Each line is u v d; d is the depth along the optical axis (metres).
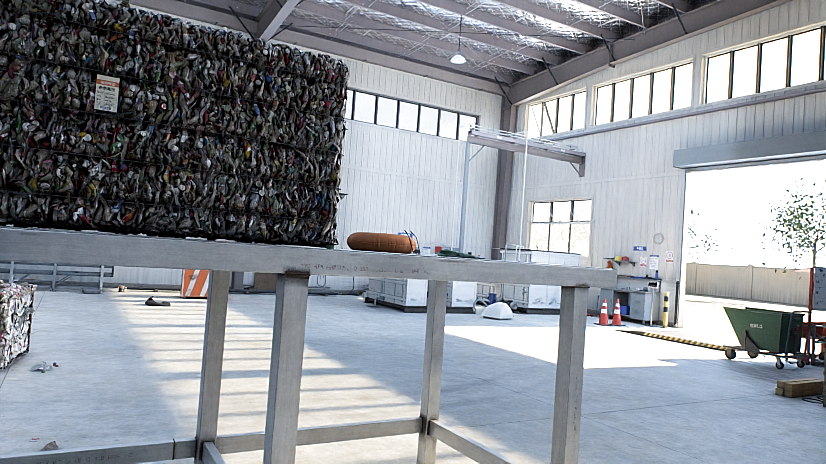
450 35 18.699
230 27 17.317
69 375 6.035
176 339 8.583
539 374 7.865
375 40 19.251
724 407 6.680
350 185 19.428
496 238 22.368
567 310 2.991
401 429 4.005
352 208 19.453
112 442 4.202
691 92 15.921
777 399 7.330
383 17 17.628
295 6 15.374
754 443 5.320
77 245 1.864
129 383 5.884
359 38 18.962
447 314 14.995
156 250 1.980
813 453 5.140
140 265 1.956
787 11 13.890
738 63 15.055
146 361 6.956
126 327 9.351
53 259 1.832
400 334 10.750
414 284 14.810
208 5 16.981
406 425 4.024
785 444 5.358
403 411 5.563
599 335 12.770
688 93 16.238
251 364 7.205
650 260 16.636
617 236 17.734
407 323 12.493
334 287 19.149
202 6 16.898
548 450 4.711
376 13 17.355
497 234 22.334
